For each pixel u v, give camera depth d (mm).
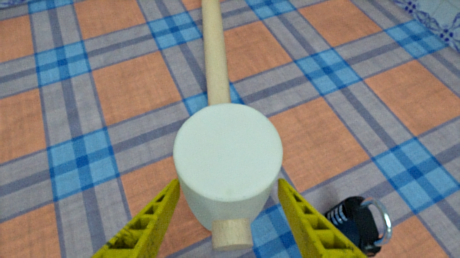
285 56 346
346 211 198
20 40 356
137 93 312
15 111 298
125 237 103
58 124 290
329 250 92
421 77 330
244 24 377
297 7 398
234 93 314
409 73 333
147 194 252
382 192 255
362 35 368
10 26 370
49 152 273
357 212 192
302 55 347
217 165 146
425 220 242
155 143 279
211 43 257
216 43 256
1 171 262
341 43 360
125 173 262
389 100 311
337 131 289
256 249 228
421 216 244
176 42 357
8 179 258
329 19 385
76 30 367
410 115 301
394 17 389
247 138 154
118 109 301
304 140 283
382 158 273
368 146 280
